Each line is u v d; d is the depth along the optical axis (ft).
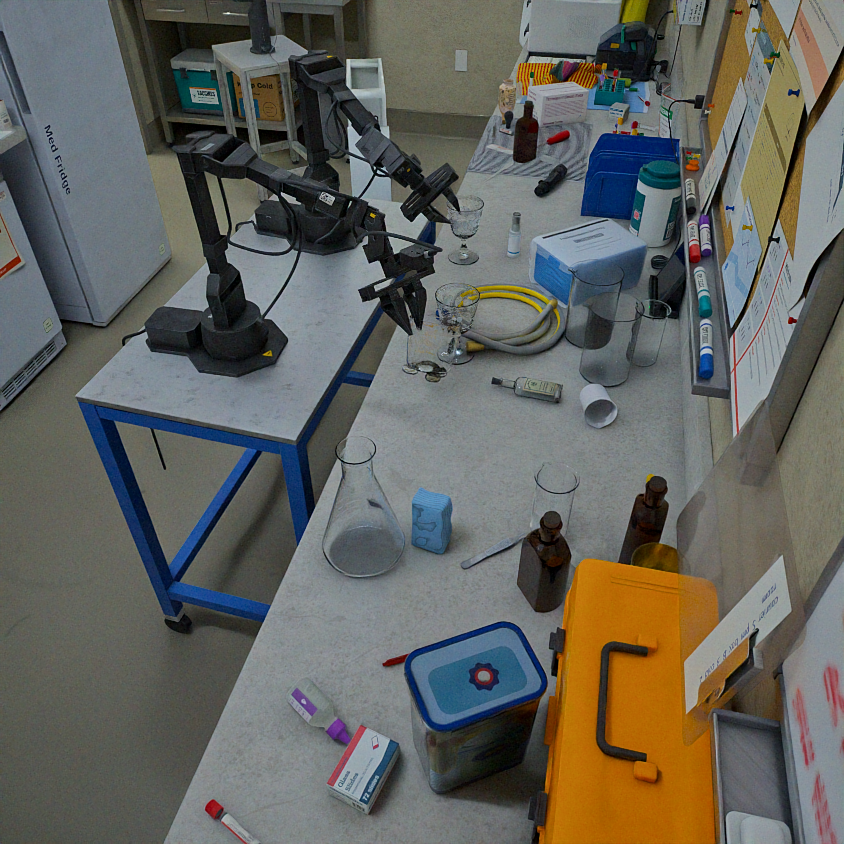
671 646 2.832
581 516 4.077
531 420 4.664
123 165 10.197
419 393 4.866
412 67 14.731
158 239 11.307
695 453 4.085
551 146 7.871
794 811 1.999
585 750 2.529
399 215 6.830
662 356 5.148
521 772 3.057
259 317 5.142
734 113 4.514
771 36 3.881
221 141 4.348
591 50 10.133
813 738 1.980
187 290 5.897
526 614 3.616
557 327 5.344
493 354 5.176
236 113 14.723
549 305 5.422
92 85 9.340
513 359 5.133
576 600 2.994
